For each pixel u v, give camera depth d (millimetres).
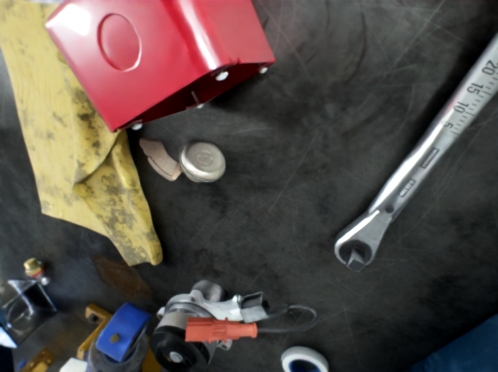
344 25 195
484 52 168
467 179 215
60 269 449
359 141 226
